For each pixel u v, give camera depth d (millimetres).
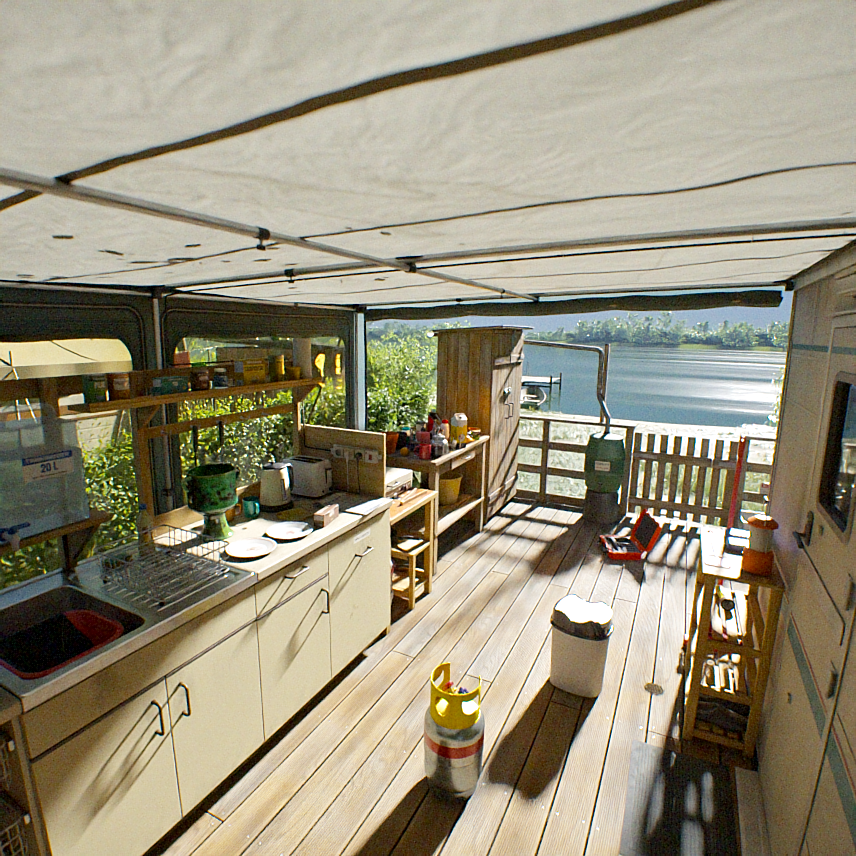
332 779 1998
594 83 478
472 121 543
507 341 4768
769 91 486
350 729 2265
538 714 2373
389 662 2746
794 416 2198
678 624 3134
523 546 4294
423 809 1873
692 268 1788
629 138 614
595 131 592
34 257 1175
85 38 383
